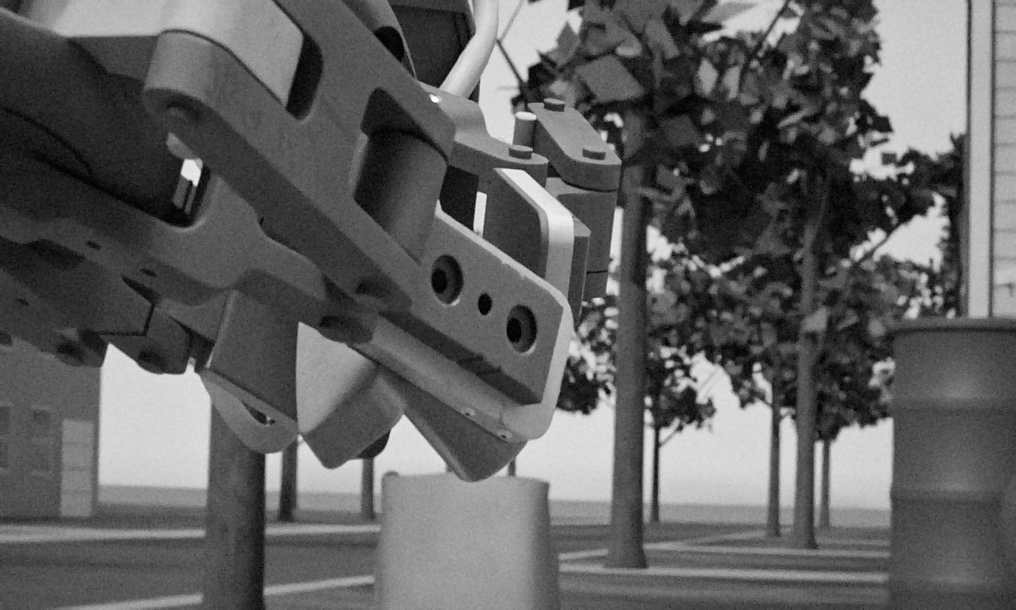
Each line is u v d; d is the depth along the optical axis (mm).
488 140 558
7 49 363
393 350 416
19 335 462
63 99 368
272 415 461
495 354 419
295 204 370
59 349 459
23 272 419
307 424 425
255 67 357
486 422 429
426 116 389
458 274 417
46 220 384
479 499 3874
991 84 12840
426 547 3874
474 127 560
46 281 423
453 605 3863
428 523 3879
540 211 507
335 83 371
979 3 12834
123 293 436
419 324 413
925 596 7599
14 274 418
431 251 413
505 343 421
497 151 548
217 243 395
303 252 385
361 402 420
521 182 529
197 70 349
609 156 561
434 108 391
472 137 558
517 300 423
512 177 532
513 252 520
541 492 3891
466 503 3875
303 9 365
